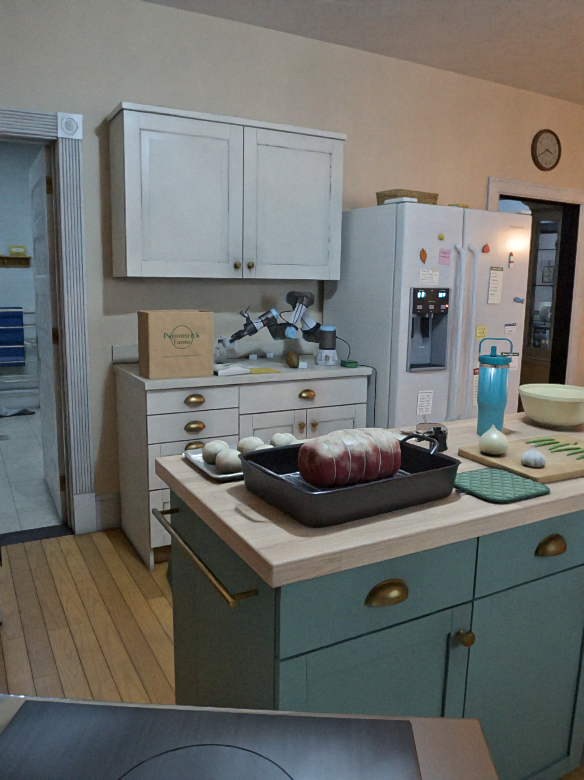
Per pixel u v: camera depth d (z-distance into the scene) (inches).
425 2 118.86
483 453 63.31
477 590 51.33
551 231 299.52
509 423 80.61
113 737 27.30
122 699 79.30
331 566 41.95
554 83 165.20
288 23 130.51
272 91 136.35
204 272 122.48
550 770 61.46
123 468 128.78
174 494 61.42
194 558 49.71
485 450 62.24
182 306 134.46
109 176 122.83
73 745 26.73
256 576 44.91
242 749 26.82
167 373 111.33
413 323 128.98
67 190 118.82
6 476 166.95
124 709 29.16
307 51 138.78
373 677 47.63
